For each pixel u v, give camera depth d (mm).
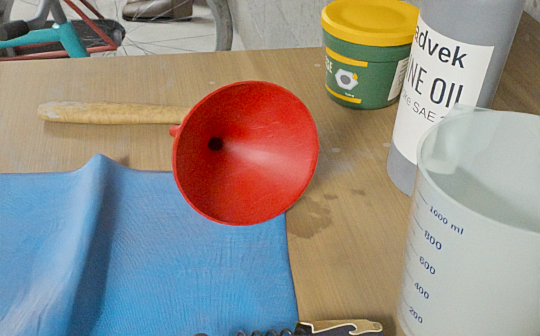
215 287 454
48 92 664
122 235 491
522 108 643
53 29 1272
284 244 492
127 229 497
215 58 736
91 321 420
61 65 712
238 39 2679
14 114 629
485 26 425
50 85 676
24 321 401
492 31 427
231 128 527
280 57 743
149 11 2757
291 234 502
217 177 518
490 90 463
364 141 609
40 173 552
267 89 492
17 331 393
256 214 510
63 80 685
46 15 1123
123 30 1951
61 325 396
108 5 2922
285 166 527
